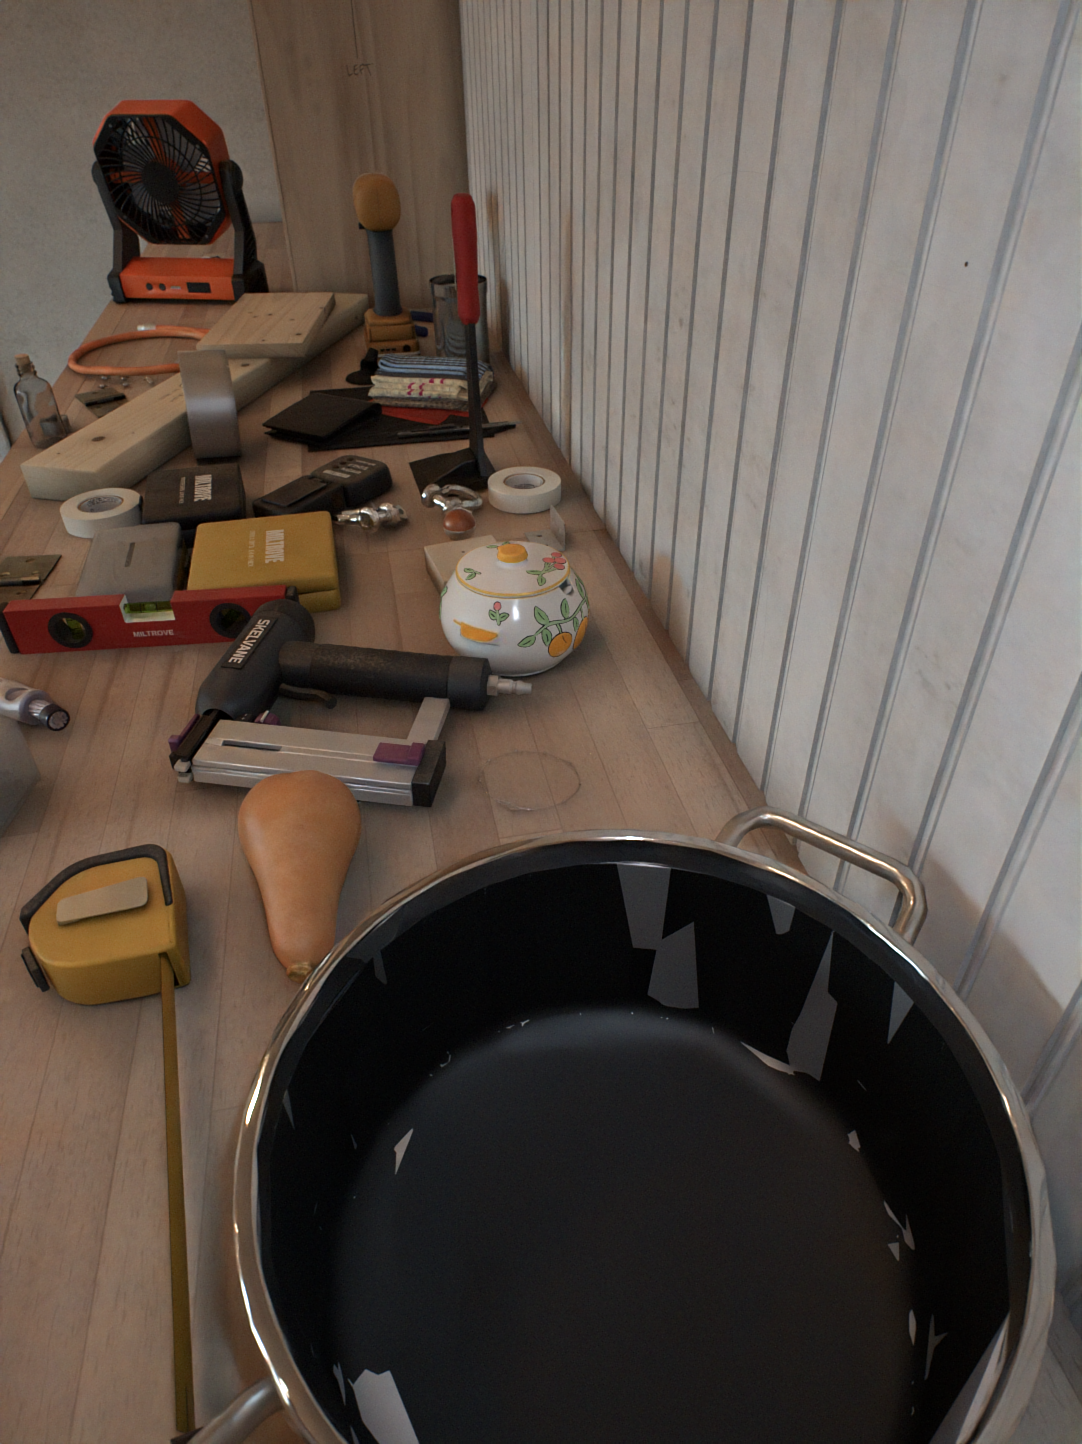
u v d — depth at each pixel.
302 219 1.482
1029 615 0.330
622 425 0.812
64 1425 0.337
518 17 0.994
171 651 0.745
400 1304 0.365
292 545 0.814
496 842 0.571
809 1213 0.390
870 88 0.382
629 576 0.836
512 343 1.296
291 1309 0.297
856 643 0.455
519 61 1.017
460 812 0.592
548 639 0.678
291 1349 0.254
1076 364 0.297
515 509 0.939
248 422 1.160
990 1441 0.232
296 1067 0.332
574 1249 0.380
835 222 0.423
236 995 0.484
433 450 1.080
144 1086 0.443
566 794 0.605
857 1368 0.345
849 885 0.497
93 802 0.603
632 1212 0.391
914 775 0.419
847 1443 0.327
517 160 1.098
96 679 0.715
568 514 0.940
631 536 0.827
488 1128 0.421
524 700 0.688
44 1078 0.447
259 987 0.488
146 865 0.509
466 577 0.685
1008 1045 0.376
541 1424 0.333
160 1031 0.467
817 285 0.446
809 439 0.475
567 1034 0.457
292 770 0.582
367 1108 0.400
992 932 0.380
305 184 1.455
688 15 0.560
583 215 0.846
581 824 0.583
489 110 1.233
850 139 0.402
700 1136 0.417
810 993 0.405
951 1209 0.337
